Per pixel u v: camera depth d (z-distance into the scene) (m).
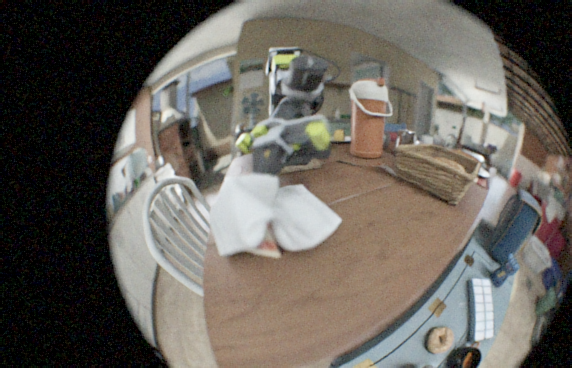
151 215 0.124
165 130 0.924
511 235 0.347
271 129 0.172
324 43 1.108
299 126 0.173
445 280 0.423
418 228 0.216
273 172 0.179
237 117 1.249
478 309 0.270
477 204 0.279
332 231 0.206
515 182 2.653
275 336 0.093
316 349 0.088
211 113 3.030
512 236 0.342
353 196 0.292
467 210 0.257
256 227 0.123
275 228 0.139
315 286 0.143
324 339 0.097
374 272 0.158
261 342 0.084
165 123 0.857
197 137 2.920
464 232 0.203
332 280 0.150
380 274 0.155
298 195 0.281
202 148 3.426
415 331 0.304
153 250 0.096
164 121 0.822
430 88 2.628
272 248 0.159
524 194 0.308
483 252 0.495
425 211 0.252
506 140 3.217
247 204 0.123
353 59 2.078
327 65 0.140
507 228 0.372
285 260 0.168
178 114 1.098
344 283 0.147
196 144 2.902
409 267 0.160
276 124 0.172
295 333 0.099
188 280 0.167
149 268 0.393
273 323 0.103
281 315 0.112
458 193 0.242
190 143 1.842
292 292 0.135
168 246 0.159
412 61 1.817
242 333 0.086
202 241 0.339
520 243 0.300
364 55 1.458
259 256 0.169
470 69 1.204
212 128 3.384
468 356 0.156
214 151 3.891
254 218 0.117
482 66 0.805
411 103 2.507
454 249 0.176
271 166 0.172
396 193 0.303
